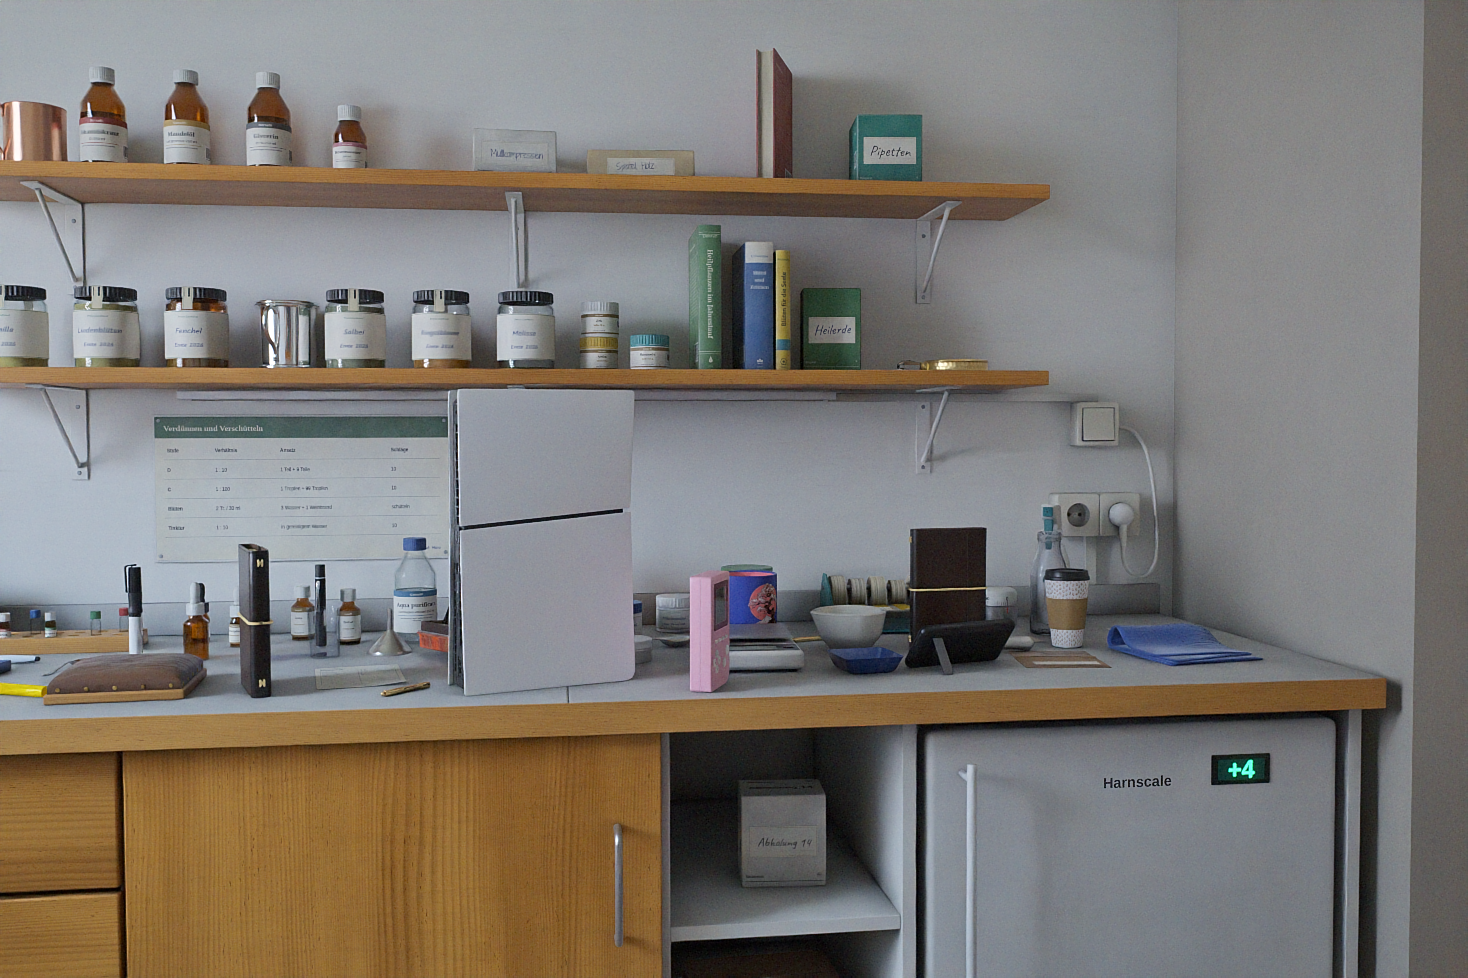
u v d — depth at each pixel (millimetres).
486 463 1524
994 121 2144
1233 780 1624
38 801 1420
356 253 2015
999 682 1582
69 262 1927
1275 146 1887
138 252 1973
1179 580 2189
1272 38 1892
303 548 2017
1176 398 2194
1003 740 1584
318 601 1859
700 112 2078
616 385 1925
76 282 1959
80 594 1980
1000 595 2024
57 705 1464
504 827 1488
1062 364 2174
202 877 1445
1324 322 1770
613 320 1980
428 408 2039
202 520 1995
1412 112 1585
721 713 1493
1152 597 2192
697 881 1701
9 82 1940
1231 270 2012
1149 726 1614
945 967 1585
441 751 1475
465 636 1512
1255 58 1938
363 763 1464
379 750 1466
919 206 2014
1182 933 1624
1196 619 2132
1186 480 2162
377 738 1442
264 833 1452
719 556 2109
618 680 1597
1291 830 1639
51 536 1971
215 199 1935
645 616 2078
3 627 1950
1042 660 1714
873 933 1719
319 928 1464
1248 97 1959
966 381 1947
